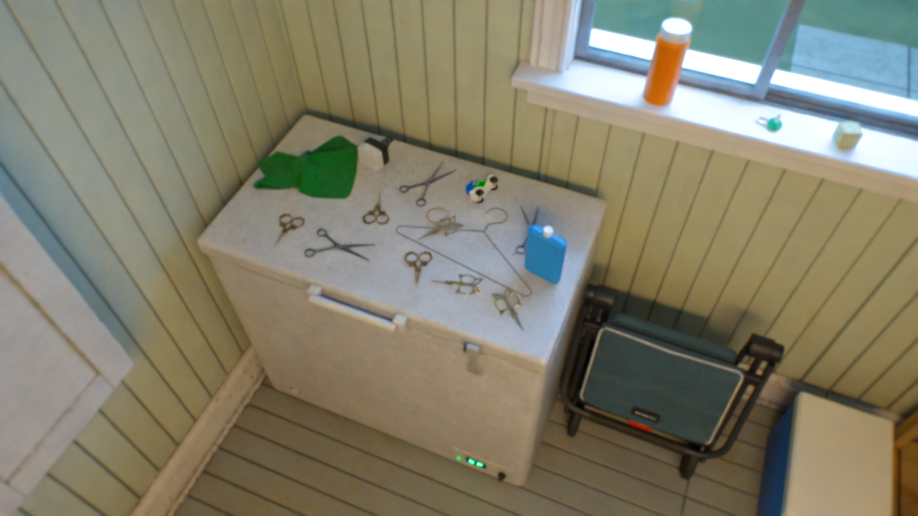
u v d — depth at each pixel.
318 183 1.829
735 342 2.207
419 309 1.583
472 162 1.893
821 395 2.214
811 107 1.581
